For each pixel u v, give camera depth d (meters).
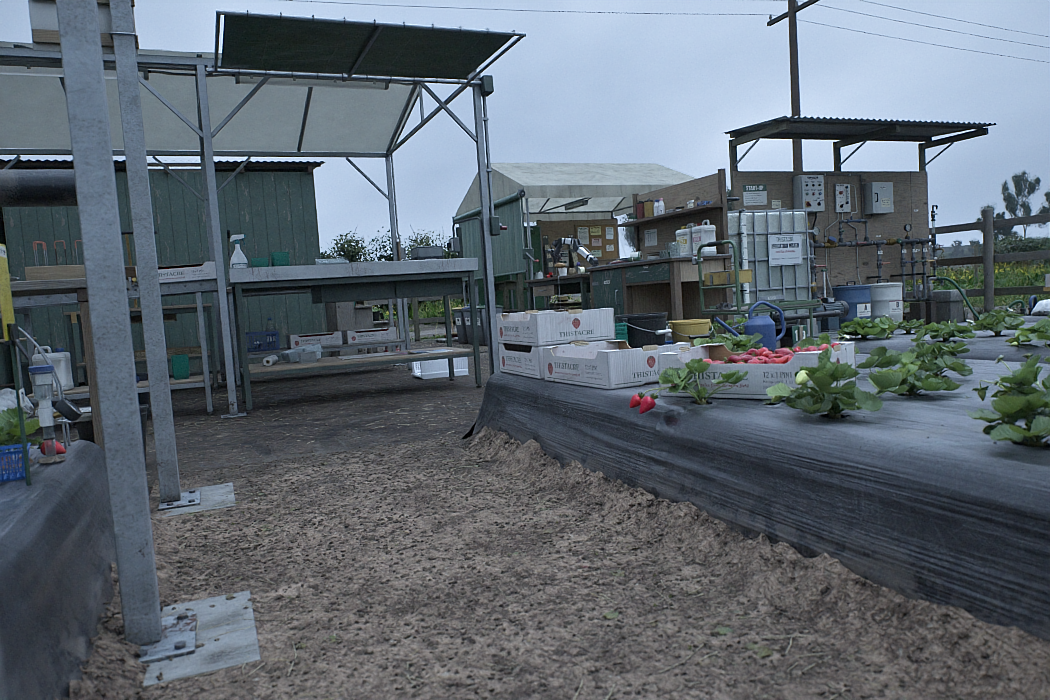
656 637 1.353
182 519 2.370
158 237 8.128
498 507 2.266
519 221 10.285
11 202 2.527
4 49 4.215
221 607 1.629
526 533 1.999
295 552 1.974
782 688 1.147
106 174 1.386
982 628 1.164
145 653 1.398
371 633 1.448
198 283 4.850
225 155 7.225
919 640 1.215
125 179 7.986
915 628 1.235
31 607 1.172
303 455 3.323
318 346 5.420
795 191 7.992
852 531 1.432
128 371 1.414
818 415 1.785
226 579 1.806
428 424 3.941
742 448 1.759
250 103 6.549
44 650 1.151
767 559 1.581
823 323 7.242
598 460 2.336
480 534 2.010
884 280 8.574
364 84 6.312
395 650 1.375
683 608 1.461
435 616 1.510
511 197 10.282
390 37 4.255
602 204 13.519
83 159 1.372
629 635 1.369
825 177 8.188
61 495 1.593
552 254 8.351
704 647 1.308
